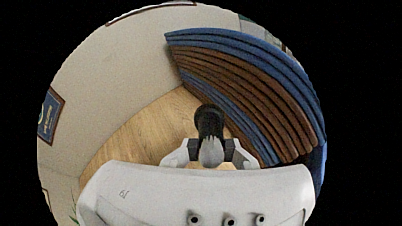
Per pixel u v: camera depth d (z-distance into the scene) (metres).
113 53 0.179
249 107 0.197
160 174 0.057
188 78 0.392
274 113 0.129
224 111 0.328
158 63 0.358
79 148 0.415
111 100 0.384
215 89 0.287
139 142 0.472
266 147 0.202
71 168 0.430
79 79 0.149
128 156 0.462
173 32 0.145
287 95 0.069
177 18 0.111
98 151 0.557
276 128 0.140
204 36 0.111
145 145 0.456
